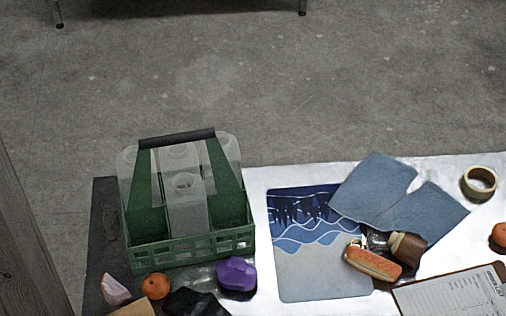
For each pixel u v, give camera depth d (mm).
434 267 1904
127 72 3630
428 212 2013
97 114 3448
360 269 1865
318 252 1929
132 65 3662
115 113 3453
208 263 1910
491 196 2048
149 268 1875
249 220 1918
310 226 1981
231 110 3467
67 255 2952
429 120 3430
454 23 3876
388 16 3911
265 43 3770
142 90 3550
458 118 3439
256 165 3254
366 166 2115
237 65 3665
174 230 1962
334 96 3529
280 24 3866
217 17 3901
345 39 3792
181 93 3538
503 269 1898
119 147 3318
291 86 3571
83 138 3352
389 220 1974
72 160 3269
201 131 1683
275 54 3718
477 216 2008
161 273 1845
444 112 3464
